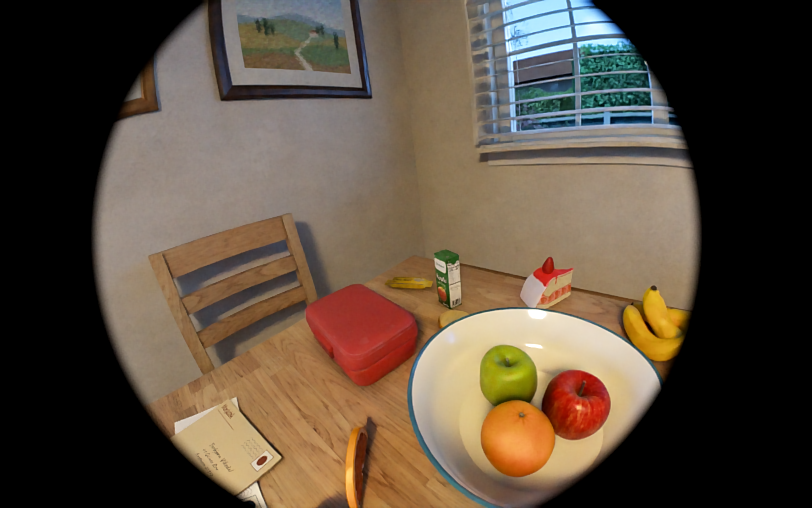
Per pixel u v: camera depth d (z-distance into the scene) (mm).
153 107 598
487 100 1055
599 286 998
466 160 1228
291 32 846
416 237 1522
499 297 581
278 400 391
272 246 926
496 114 1089
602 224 928
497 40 993
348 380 419
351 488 233
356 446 269
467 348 393
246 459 292
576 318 357
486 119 1083
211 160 749
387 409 359
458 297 565
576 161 912
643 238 842
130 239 618
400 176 1359
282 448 314
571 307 507
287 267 850
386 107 1229
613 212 889
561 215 1023
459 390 353
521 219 1142
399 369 428
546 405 278
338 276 1154
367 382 396
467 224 1338
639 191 811
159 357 690
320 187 1035
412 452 296
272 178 895
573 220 997
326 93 973
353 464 248
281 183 921
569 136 947
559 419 258
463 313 526
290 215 839
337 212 1108
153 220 657
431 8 1077
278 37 818
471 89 1075
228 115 762
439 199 1405
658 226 797
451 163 1287
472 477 238
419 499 243
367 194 1214
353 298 518
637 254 870
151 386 668
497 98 1081
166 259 622
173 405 380
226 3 672
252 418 361
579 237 1000
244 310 774
